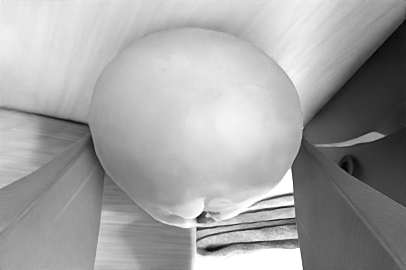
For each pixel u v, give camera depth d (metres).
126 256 0.133
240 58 0.080
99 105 0.080
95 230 0.096
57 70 0.108
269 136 0.081
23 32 0.093
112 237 0.132
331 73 0.115
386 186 0.109
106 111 0.079
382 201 0.075
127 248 0.134
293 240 0.288
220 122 0.075
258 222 0.281
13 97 0.121
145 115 0.074
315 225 0.093
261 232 0.282
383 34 0.099
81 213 0.086
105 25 0.091
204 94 0.074
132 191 0.086
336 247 0.080
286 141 0.086
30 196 0.066
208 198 0.084
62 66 0.106
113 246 0.131
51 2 0.084
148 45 0.078
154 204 0.085
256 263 0.818
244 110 0.077
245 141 0.079
